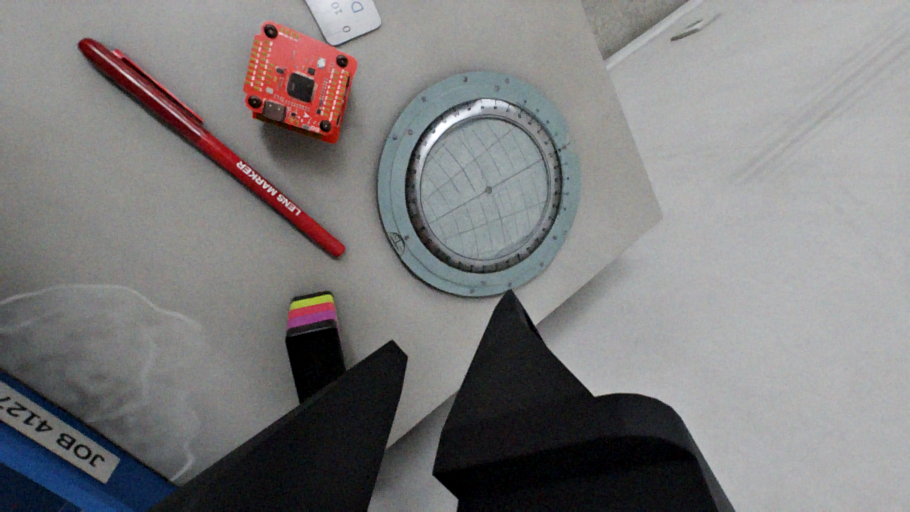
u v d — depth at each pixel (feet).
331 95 0.575
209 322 0.669
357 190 0.712
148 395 0.660
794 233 0.954
